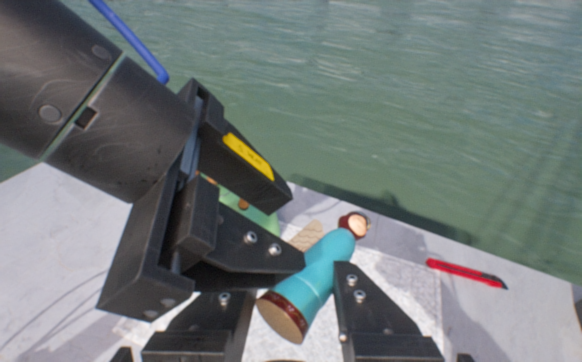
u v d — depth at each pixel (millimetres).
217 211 127
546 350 509
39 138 105
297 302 181
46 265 571
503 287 591
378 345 120
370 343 121
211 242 114
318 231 251
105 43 115
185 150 147
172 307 103
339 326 164
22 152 112
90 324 494
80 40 106
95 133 109
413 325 139
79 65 103
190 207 118
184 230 111
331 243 218
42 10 99
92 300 525
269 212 221
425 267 618
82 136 108
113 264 110
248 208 562
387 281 587
